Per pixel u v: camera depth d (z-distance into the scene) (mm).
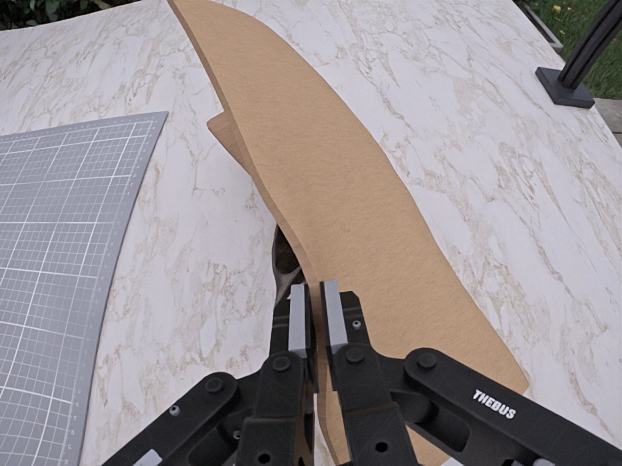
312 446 82
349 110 199
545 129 291
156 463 60
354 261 162
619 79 1505
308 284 122
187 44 385
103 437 180
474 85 323
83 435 178
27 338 210
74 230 255
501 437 58
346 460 124
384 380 78
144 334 215
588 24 1838
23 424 179
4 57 444
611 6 234
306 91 174
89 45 424
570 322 202
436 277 182
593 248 228
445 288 181
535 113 302
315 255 135
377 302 163
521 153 276
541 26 1755
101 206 265
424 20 391
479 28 385
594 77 1492
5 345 207
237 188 269
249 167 127
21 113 356
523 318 207
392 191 188
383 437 59
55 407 185
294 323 104
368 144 191
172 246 247
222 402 77
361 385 77
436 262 187
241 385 88
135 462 61
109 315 222
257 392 79
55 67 404
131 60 381
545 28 1738
